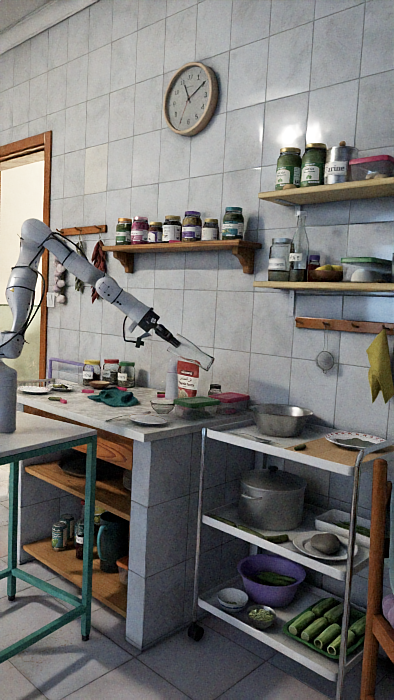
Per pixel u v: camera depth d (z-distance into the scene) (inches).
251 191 88.55
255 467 89.79
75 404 86.72
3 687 66.94
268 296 86.93
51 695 66.00
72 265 75.69
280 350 85.69
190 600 81.35
